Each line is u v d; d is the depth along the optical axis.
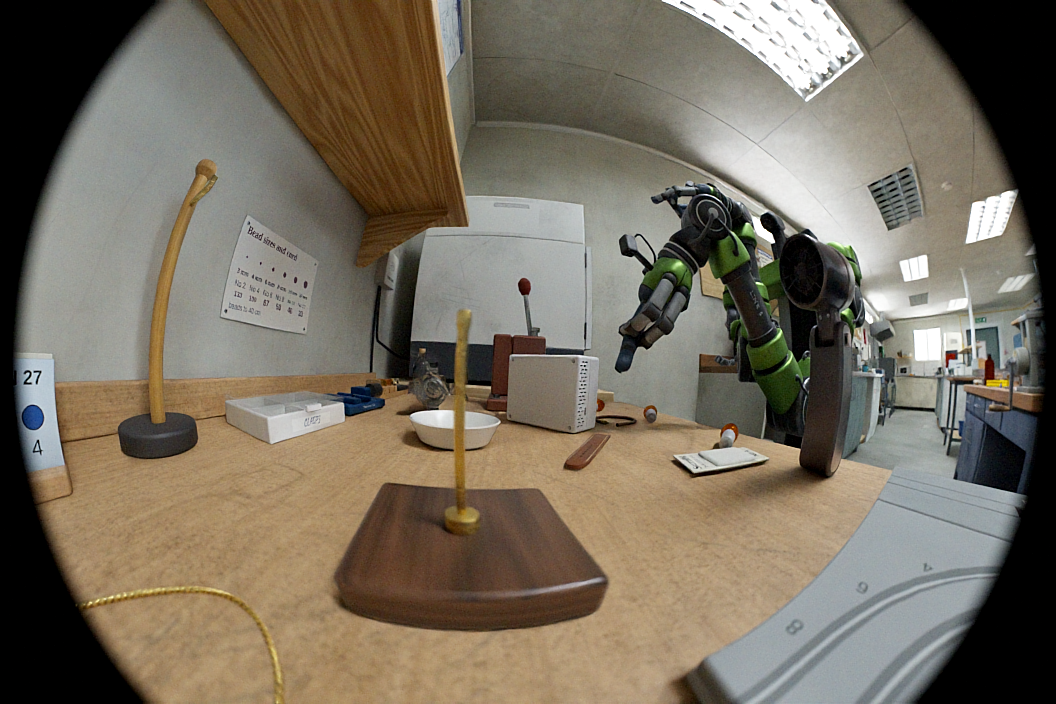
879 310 2.034
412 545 0.064
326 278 0.401
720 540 0.078
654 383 1.411
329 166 0.292
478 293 0.737
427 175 0.399
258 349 0.231
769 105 0.552
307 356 0.365
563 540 0.076
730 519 0.093
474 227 0.740
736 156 1.194
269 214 0.197
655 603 0.053
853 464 0.080
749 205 1.629
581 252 0.768
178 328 0.081
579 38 0.604
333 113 0.176
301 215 0.274
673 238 0.329
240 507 0.052
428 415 0.277
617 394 1.388
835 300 0.091
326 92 0.133
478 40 0.628
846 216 0.932
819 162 0.678
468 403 0.533
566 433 0.321
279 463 0.112
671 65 0.638
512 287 0.746
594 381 0.341
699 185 0.414
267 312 0.244
